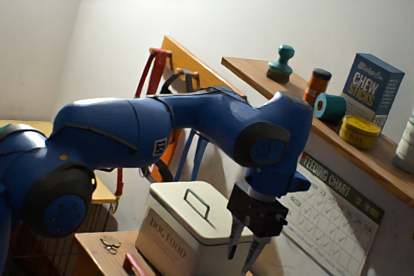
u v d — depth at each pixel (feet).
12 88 10.224
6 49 9.950
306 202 6.994
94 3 9.900
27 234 11.067
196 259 6.597
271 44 7.402
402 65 6.239
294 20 7.175
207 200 7.093
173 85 8.578
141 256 7.122
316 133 6.059
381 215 6.352
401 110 6.236
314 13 6.985
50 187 4.076
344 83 6.698
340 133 5.991
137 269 6.700
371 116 6.136
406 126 5.785
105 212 9.590
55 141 4.309
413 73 6.156
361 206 6.513
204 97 5.120
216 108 5.068
